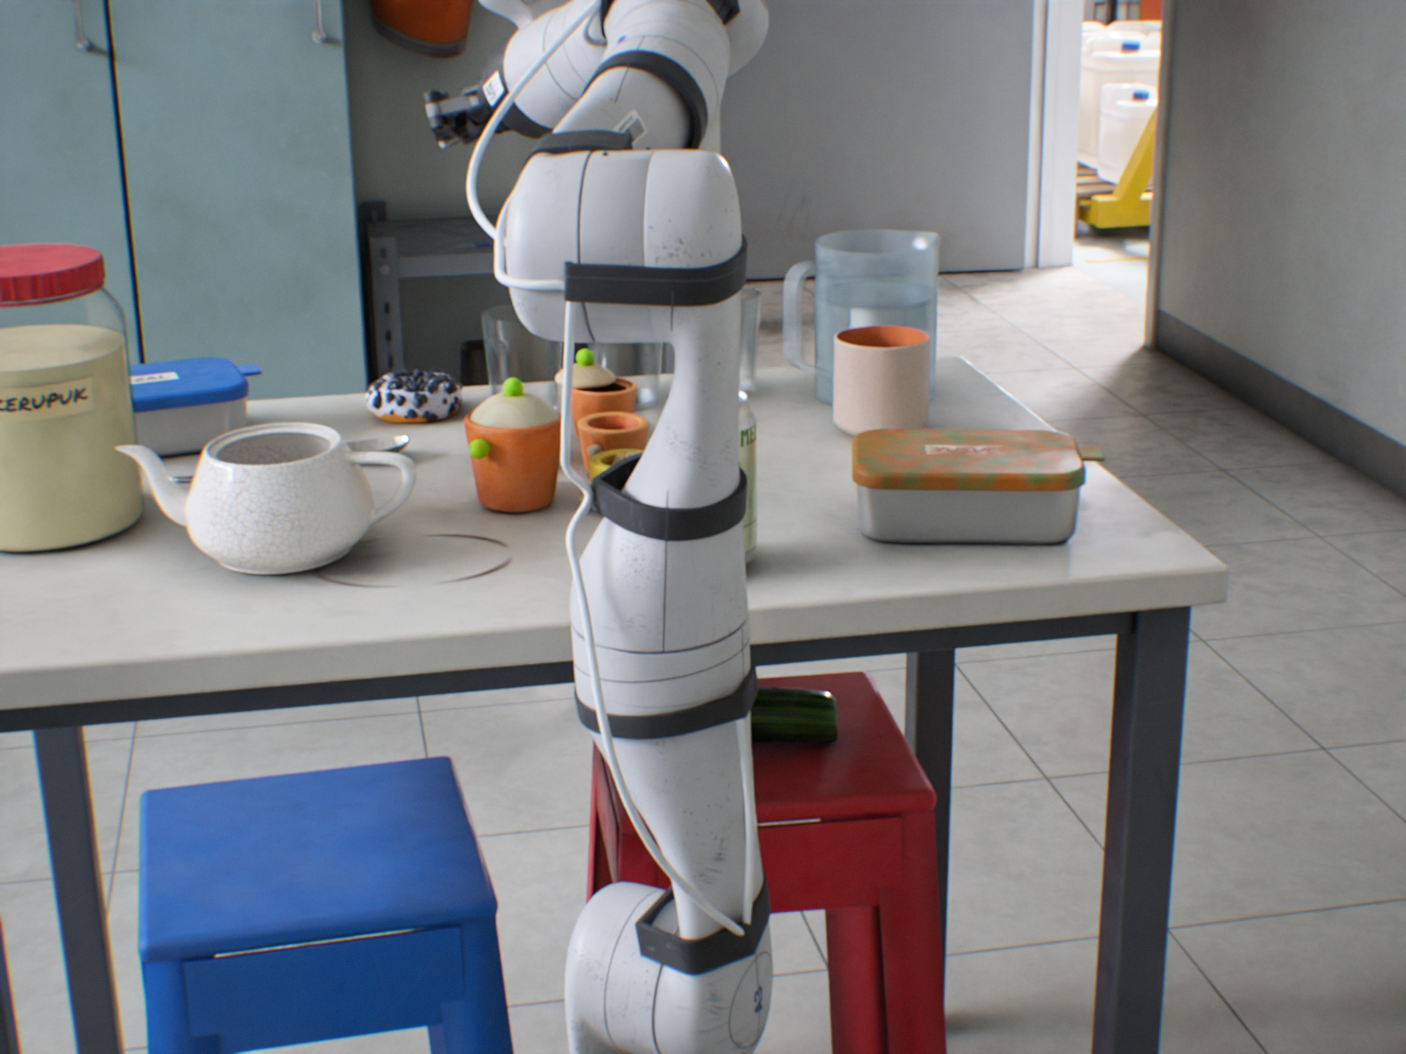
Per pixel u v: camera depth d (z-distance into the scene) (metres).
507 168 3.216
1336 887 2.428
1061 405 4.418
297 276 2.784
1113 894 1.520
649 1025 1.109
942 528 1.445
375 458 1.418
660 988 1.104
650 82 1.082
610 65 1.086
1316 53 3.983
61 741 1.852
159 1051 1.478
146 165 2.698
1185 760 2.760
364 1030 1.515
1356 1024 2.152
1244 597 3.329
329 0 2.676
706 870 1.073
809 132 5.503
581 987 1.125
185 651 1.283
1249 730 2.847
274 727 2.897
